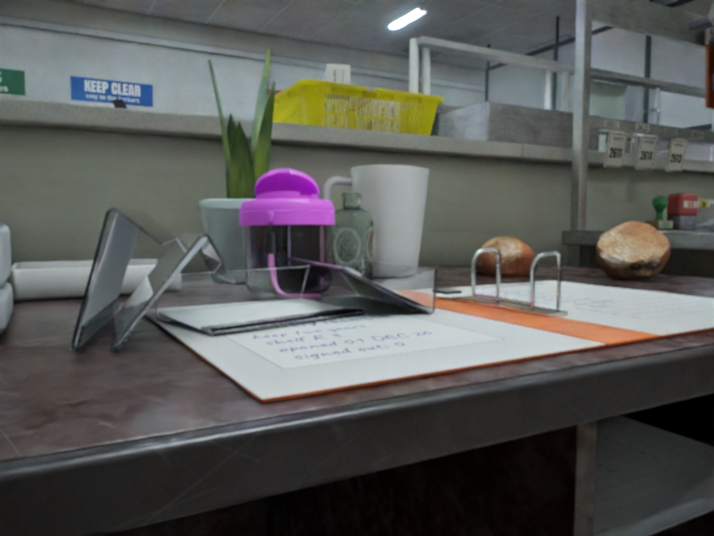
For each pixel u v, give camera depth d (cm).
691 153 495.4
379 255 86.7
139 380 31.2
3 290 43.7
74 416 25.4
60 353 37.6
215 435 23.3
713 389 39.4
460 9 600.2
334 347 38.2
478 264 94.3
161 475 22.2
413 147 107.0
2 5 553.9
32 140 81.6
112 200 87.0
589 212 136.2
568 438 39.8
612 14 123.3
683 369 37.7
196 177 92.6
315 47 708.2
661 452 79.7
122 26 604.7
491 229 122.4
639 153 130.2
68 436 23.0
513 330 44.3
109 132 86.2
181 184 91.6
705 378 38.9
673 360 37.1
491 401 30.0
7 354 37.3
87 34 586.2
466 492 49.9
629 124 130.5
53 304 60.1
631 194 142.8
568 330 44.4
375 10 603.4
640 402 35.8
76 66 587.1
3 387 29.8
